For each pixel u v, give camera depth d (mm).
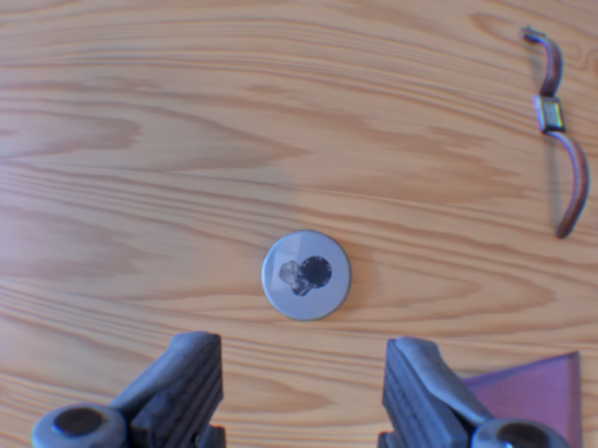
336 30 255
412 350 84
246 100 246
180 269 229
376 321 227
